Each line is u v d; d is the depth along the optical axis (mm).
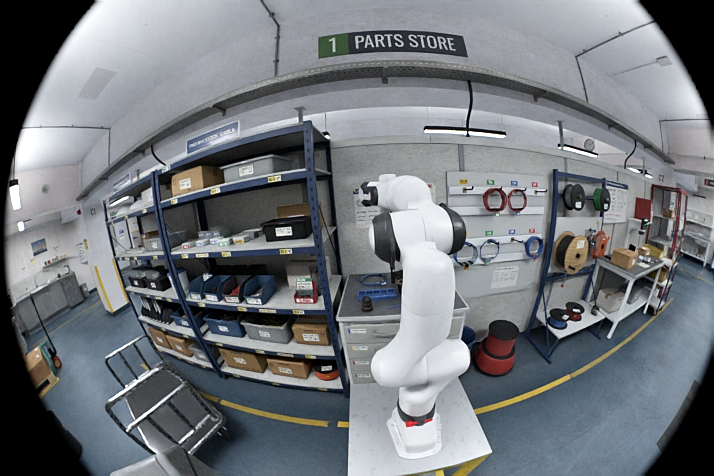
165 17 396
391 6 915
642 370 579
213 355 1543
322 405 1349
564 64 912
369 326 1106
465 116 3609
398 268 1670
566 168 1353
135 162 1280
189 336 1366
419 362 396
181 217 1610
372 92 1225
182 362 1559
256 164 1053
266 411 1232
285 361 1455
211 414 829
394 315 1080
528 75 1021
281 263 1694
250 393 1387
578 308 1423
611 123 938
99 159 1229
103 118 875
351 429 531
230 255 1118
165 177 1254
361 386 724
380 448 454
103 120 902
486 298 1731
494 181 1433
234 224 1614
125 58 465
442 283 346
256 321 1547
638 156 1224
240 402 1269
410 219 411
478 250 1590
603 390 740
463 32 968
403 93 1249
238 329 1397
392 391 688
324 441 1027
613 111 942
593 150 2904
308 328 1353
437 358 419
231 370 1480
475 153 1400
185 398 925
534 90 983
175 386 997
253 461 775
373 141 1410
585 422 605
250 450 856
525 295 1719
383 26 998
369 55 1081
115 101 811
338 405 1354
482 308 1761
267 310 1211
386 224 410
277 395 1412
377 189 602
